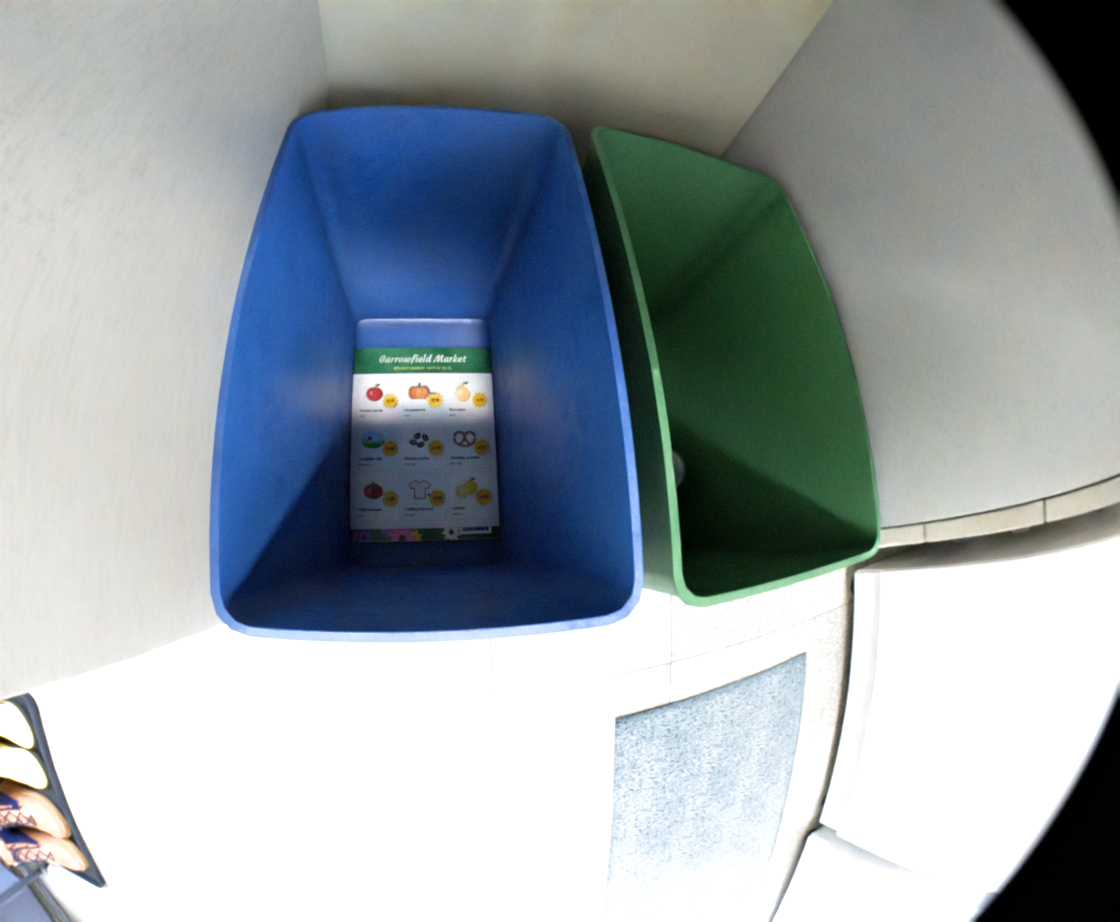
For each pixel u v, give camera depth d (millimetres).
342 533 553
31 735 376
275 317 312
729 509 508
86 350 111
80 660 93
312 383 428
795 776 579
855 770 493
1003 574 281
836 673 643
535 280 436
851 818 425
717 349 527
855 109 233
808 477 372
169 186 147
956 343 200
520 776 549
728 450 513
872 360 309
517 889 486
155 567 156
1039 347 105
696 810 546
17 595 70
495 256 539
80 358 108
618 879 498
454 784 535
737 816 545
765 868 505
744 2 231
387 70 382
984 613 305
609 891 488
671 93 402
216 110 169
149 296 151
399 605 297
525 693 584
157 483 165
